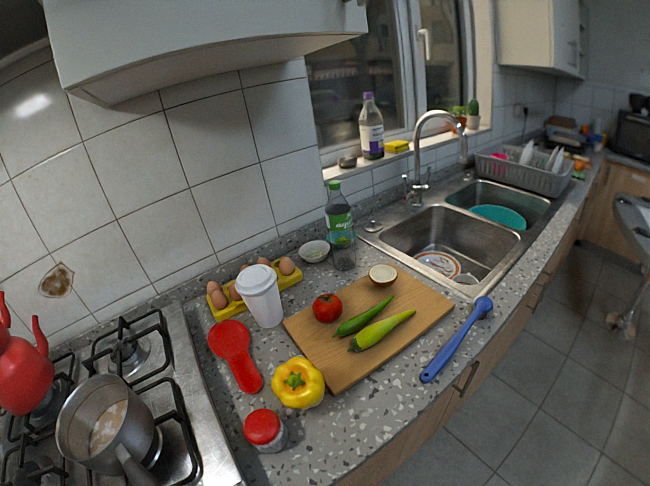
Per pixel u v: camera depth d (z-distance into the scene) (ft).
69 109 1.292
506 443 2.976
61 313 1.727
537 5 2.553
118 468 0.790
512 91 4.346
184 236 2.183
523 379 3.730
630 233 2.720
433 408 2.076
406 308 1.870
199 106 1.831
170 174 1.921
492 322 1.660
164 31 0.778
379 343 1.664
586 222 5.485
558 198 2.914
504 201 3.503
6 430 0.991
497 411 3.435
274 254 2.745
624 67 3.784
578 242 6.118
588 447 2.381
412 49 3.123
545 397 3.329
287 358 1.737
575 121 5.588
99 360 1.599
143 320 1.936
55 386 1.369
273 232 2.678
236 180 2.256
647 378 2.664
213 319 2.150
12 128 1.074
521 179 3.243
